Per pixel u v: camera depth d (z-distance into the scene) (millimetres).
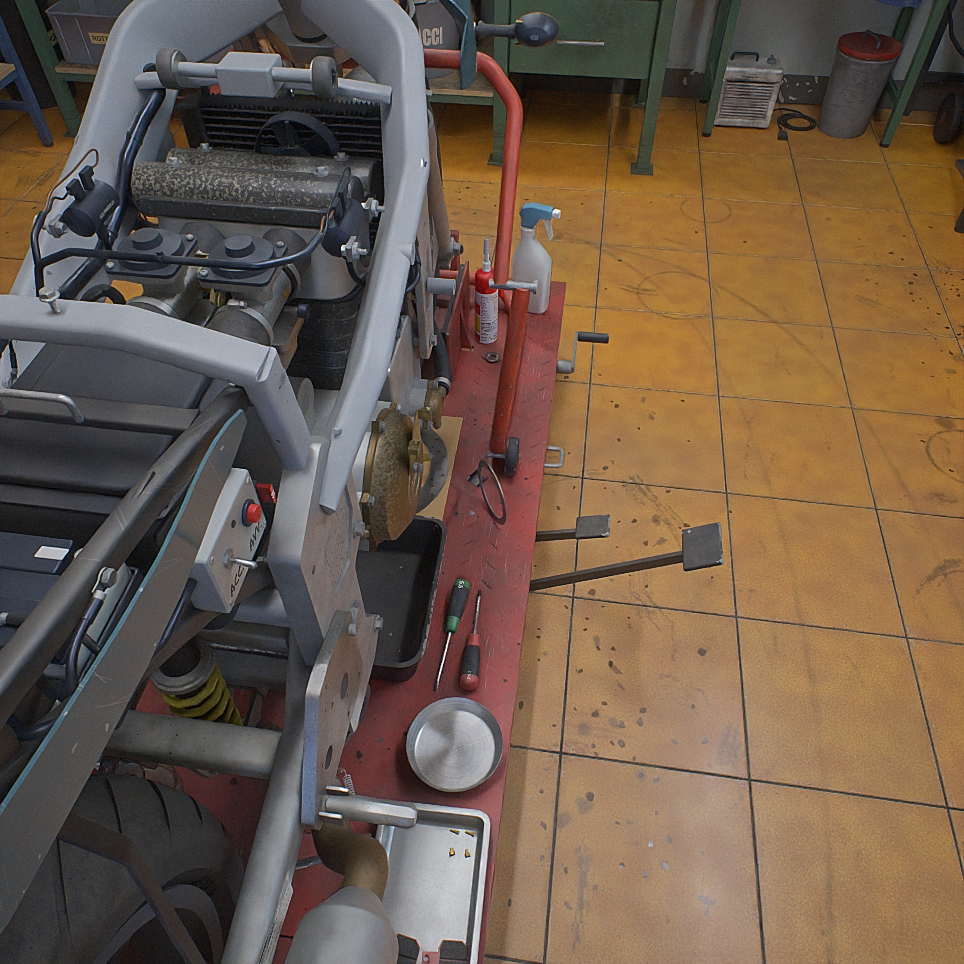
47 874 549
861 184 2712
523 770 1384
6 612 507
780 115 3066
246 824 1135
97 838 455
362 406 727
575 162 2829
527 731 1431
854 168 2786
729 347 2142
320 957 668
